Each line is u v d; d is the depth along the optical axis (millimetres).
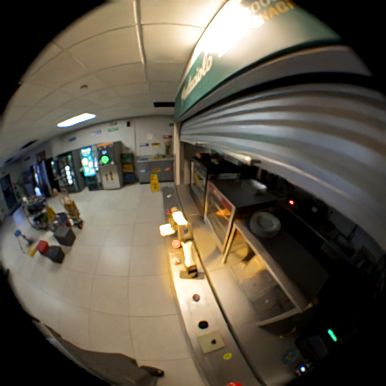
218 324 465
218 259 938
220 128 625
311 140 190
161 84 1341
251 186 1031
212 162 1412
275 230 560
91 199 3212
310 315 287
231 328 441
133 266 1560
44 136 1513
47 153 2551
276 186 2500
